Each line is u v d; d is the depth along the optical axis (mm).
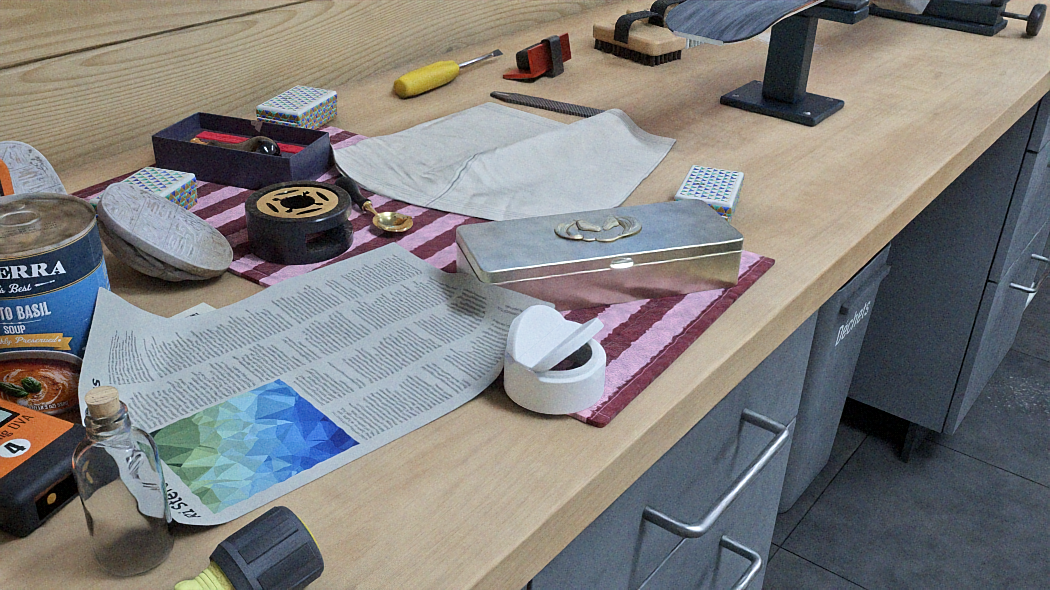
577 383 623
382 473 584
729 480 888
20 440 558
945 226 1805
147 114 1007
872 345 1987
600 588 724
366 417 629
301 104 1039
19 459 545
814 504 1926
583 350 676
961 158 1097
